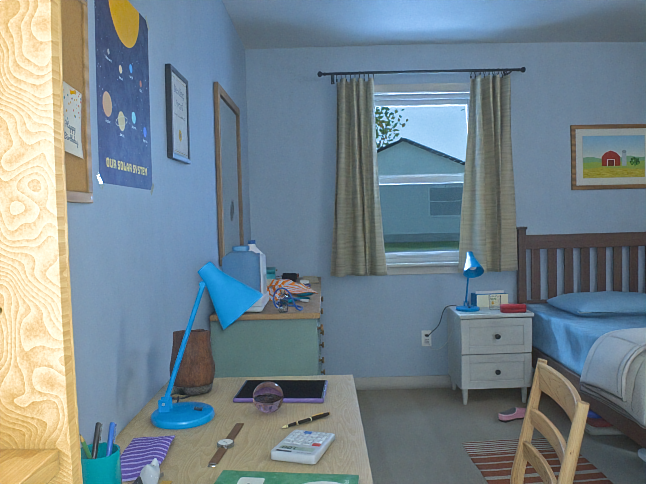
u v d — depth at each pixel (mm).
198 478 1078
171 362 1602
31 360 421
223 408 1482
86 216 1213
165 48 1874
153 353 1661
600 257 3910
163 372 1756
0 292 419
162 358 1751
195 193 2280
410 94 3985
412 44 3916
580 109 3928
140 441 1248
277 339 2419
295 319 2415
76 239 1160
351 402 1504
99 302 1271
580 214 3958
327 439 1220
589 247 3903
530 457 1416
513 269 3882
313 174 3963
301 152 3957
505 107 3794
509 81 3758
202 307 2351
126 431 1329
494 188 3801
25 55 411
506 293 3844
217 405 1507
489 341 3572
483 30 3633
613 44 3906
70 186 1113
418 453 2905
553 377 1360
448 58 3921
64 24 1094
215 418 1408
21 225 417
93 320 1234
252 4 3090
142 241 1592
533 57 3916
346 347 4011
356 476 1049
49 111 413
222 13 3019
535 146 3941
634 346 2363
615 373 2371
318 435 1242
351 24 3470
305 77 3935
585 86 3921
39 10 410
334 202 3970
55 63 417
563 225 3963
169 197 1888
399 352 4010
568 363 3141
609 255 3969
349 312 4001
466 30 3629
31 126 413
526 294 3905
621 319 3299
